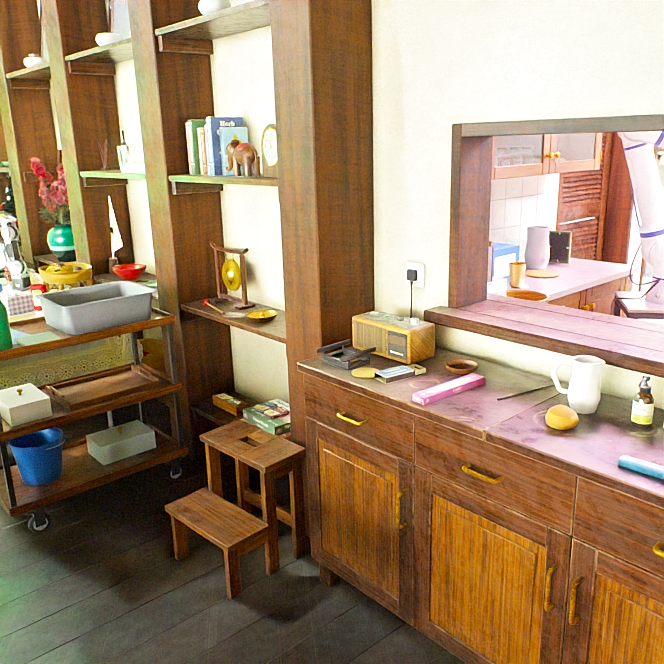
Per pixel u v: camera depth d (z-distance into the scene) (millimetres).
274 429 2783
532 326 1970
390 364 2128
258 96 2786
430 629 1958
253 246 3042
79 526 2807
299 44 2120
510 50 1874
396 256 2373
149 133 2990
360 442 2027
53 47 3605
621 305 3130
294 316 2442
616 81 1673
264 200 2904
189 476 3204
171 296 3155
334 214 2284
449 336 2262
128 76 3613
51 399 2923
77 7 3541
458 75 2021
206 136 2857
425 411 1771
